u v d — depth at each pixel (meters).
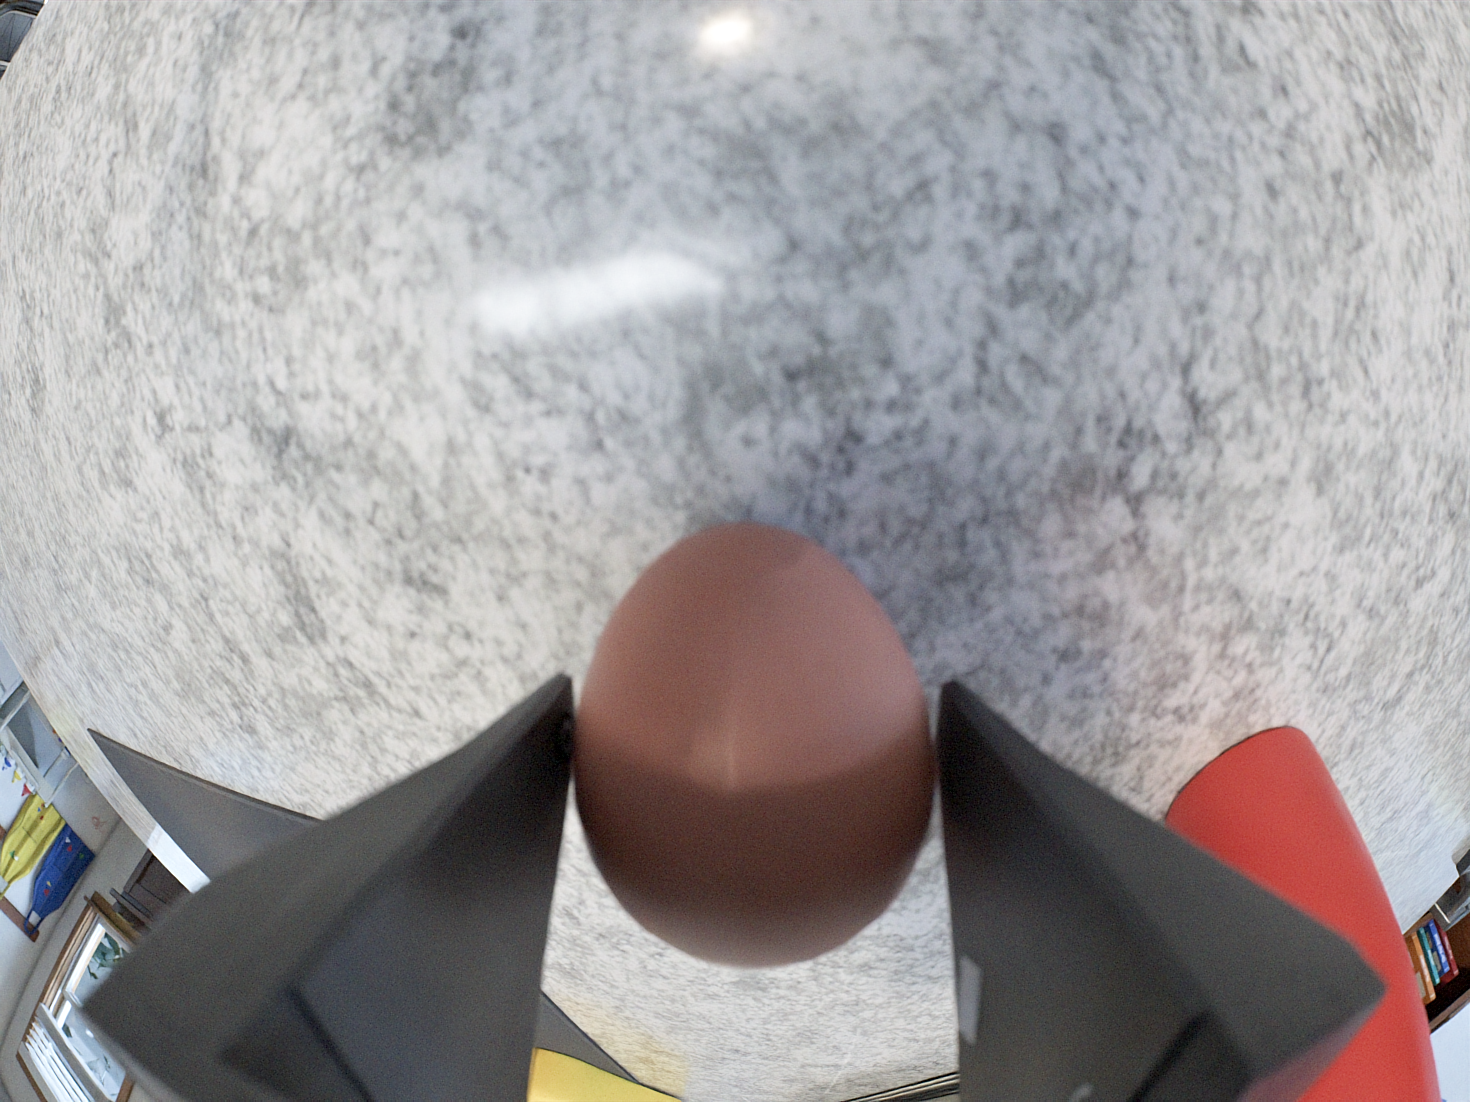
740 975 0.218
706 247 0.081
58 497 0.130
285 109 0.066
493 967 0.063
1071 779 0.062
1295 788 0.099
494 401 0.099
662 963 0.220
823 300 0.084
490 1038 0.059
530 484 0.107
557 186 0.077
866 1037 0.260
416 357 0.095
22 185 0.057
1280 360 0.072
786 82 0.065
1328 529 0.085
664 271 0.084
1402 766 0.119
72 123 0.051
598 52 0.064
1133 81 0.053
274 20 0.053
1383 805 0.132
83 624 0.173
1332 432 0.075
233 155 0.070
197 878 0.369
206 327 0.093
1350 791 0.128
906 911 0.174
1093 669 0.113
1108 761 0.128
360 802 0.056
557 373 0.095
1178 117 0.055
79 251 0.077
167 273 0.085
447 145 0.073
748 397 0.094
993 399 0.088
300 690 0.155
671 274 0.084
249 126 0.067
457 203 0.079
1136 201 0.065
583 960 0.232
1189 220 0.064
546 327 0.090
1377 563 0.086
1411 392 0.063
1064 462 0.091
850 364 0.088
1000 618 0.110
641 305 0.087
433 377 0.097
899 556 0.106
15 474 0.129
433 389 0.098
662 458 0.101
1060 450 0.090
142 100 0.056
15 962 0.836
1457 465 0.065
